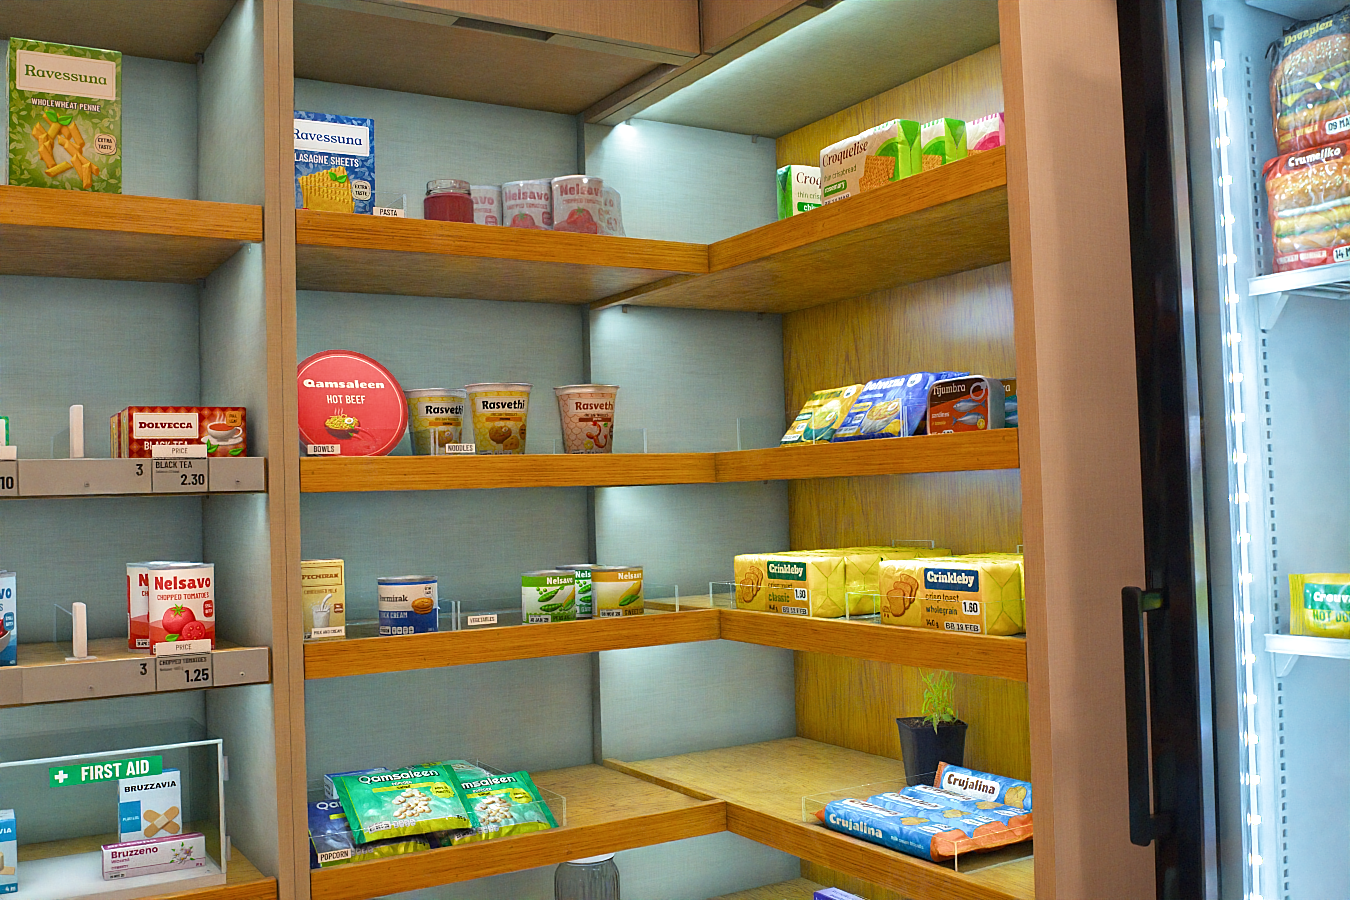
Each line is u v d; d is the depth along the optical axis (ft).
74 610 4.647
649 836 5.719
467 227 5.409
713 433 7.476
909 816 5.203
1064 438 4.349
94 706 5.765
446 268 5.913
